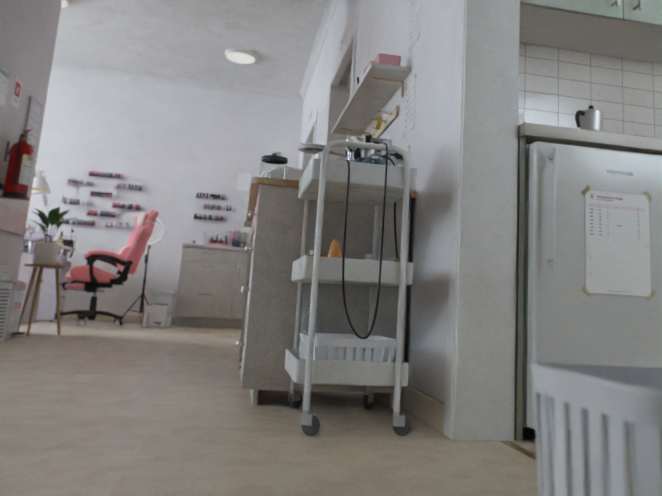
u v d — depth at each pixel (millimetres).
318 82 6421
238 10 5815
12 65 4345
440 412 1830
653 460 424
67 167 7349
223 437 1599
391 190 1929
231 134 7831
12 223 4595
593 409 483
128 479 1198
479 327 1782
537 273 1791
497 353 1780
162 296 6746
